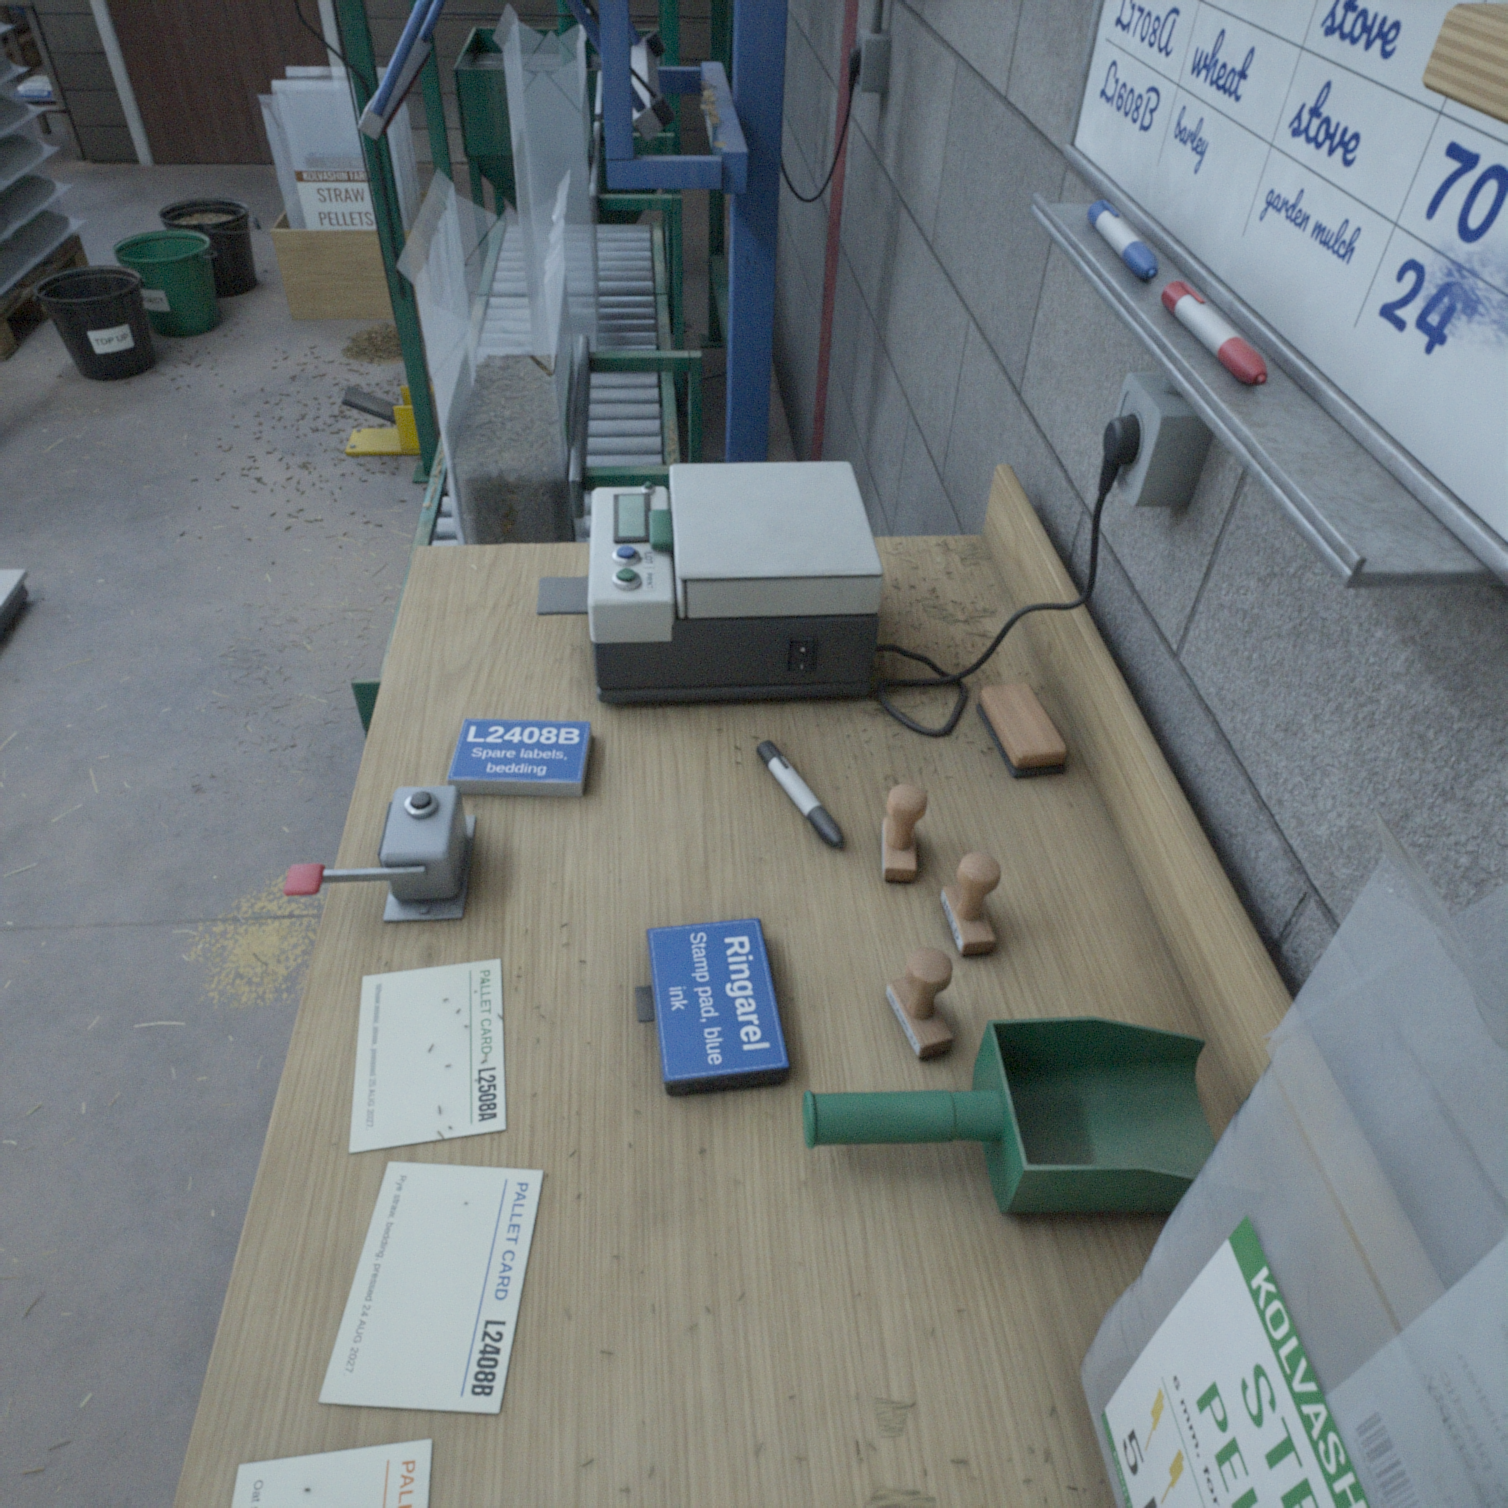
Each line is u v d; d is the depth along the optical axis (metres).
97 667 2.468
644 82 1.638
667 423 2.437
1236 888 0.844
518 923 0.860
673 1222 0.691
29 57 6.519
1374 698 0.674
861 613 1.000
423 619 1.149
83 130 5.110
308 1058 0.769
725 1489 0.586
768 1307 0.655
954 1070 0.774
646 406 2.485
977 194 1.430
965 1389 0.625
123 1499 1.319
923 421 1.747
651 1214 0.694
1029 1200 0.669
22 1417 1.380
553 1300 0.655
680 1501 0.582
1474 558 0.518
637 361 1.732
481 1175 0.708
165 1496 1.323
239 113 5.113
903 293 1.852
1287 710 0.768
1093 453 1.086
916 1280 0.668
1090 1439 0.608
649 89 1.644
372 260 3.808
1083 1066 0.756
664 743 1.017
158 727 2.326
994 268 1.371
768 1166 0.719
